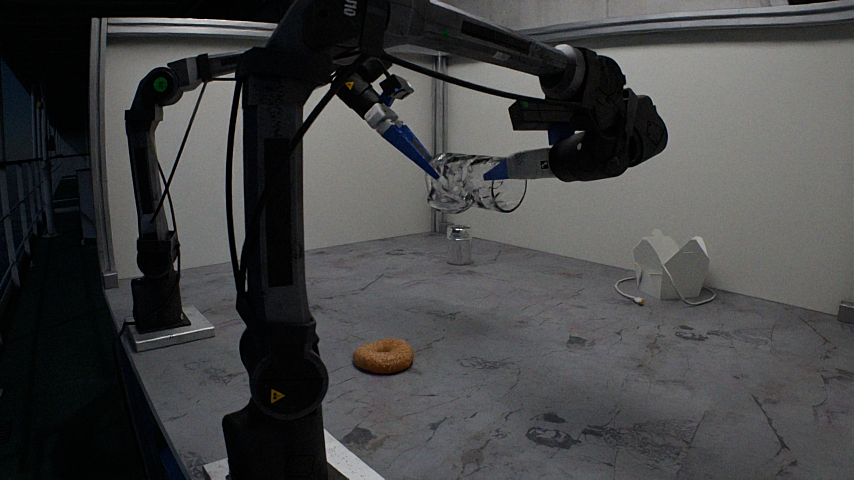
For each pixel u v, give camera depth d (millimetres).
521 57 432
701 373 664
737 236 1020
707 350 742
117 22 996
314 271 1253
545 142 1417
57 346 2348
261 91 339
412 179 1708
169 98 724
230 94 1262
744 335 790
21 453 1405
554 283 1148
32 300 3075
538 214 1473
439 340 824
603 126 481
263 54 330
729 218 1031
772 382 609
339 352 773
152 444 1194
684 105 1078
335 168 1510
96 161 1032
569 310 962
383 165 1622
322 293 1074
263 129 345
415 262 1349
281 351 364
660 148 526
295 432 391
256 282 368
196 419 557
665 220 1163
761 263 979
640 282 1077
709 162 1052
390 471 481
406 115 1648
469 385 668
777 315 875
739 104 969
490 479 466
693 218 1104
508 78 1485
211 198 1278
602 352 761
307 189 1461
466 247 1313
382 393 646
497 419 580
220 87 1240
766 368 654
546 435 541
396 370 700
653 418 558
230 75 1251
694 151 1077
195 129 1218
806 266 893
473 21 403
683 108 1081
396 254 1441
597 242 1327
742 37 930
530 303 1008
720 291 1054
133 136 728
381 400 627
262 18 3151
